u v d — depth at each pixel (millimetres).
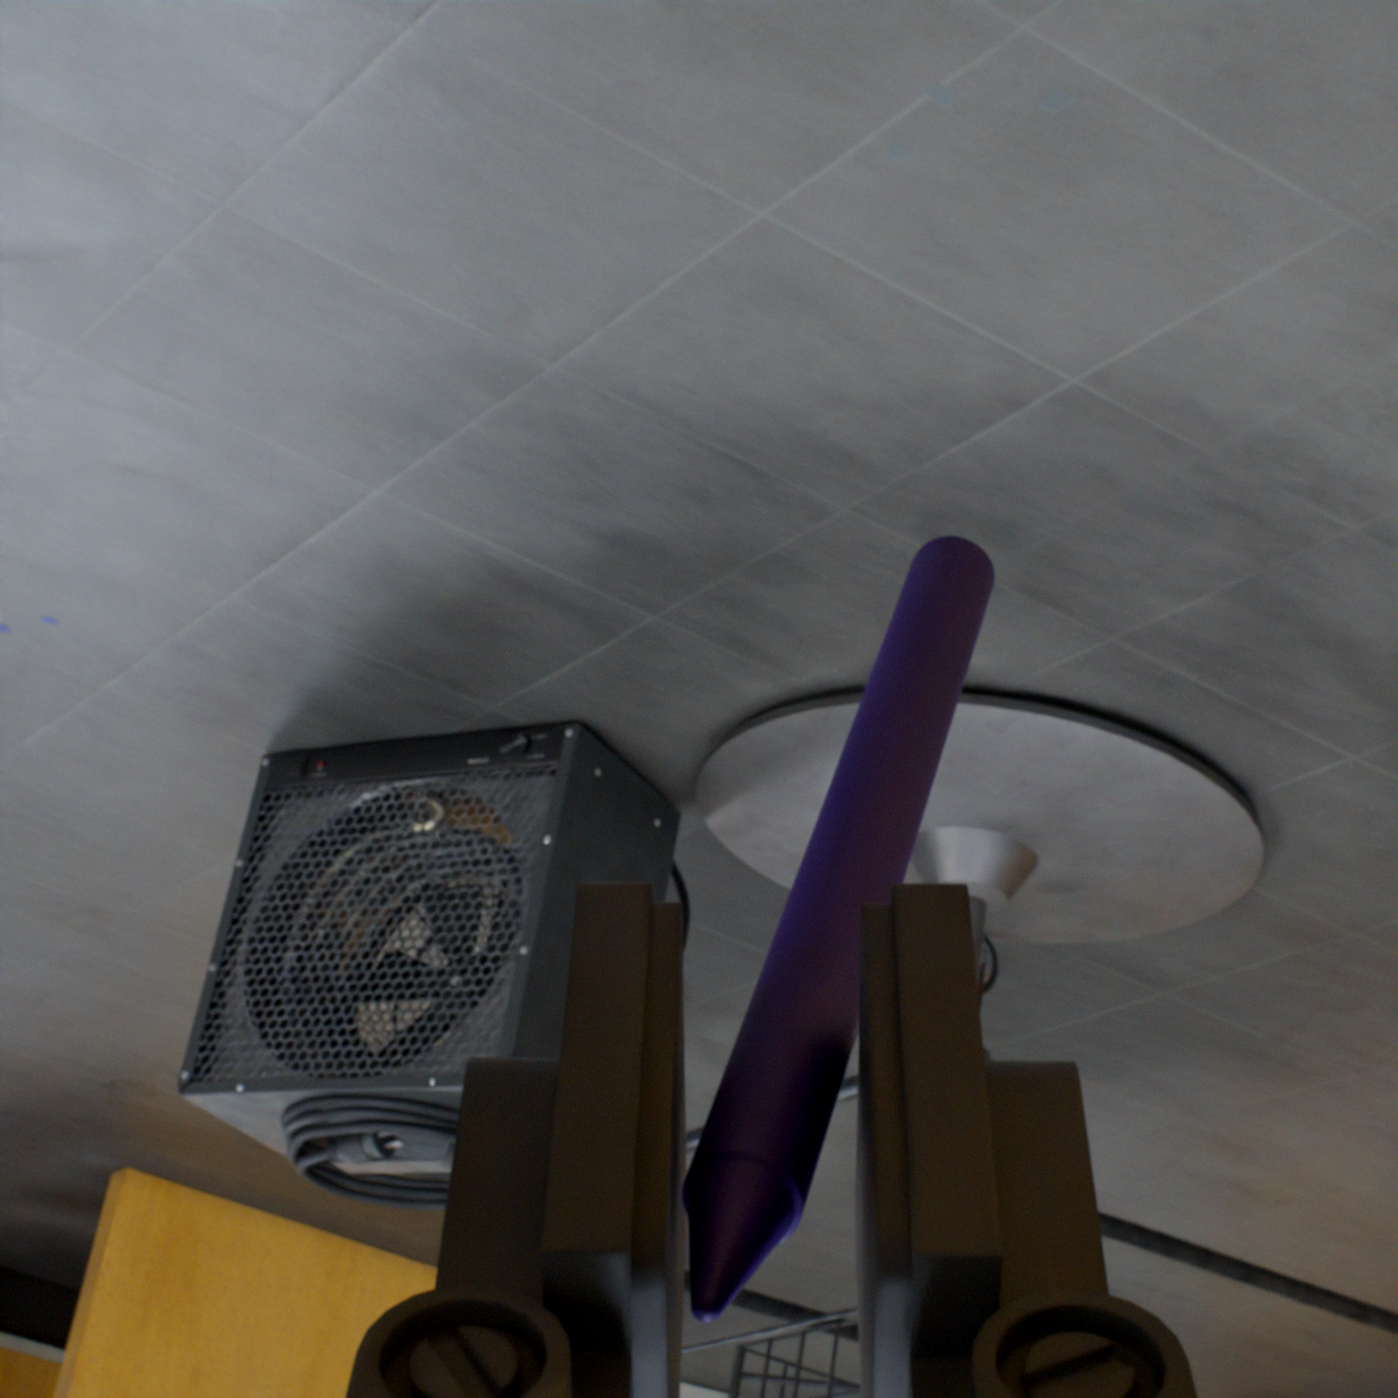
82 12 1633
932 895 205
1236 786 2247
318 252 1804
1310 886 2383
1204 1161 2998
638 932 202
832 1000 217
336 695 2350
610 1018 194
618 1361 179
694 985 2788
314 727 2410
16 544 2206
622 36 1579
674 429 1920
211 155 1732
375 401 1947
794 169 1657
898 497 1951
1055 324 1750
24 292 1896
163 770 2534
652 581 2104
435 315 1845
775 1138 201
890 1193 181
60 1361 4124
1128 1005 2665
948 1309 177
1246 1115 2863
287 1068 2310
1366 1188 2993
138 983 3022
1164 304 1716
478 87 1637
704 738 2316
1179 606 2020
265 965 2405
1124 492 1903
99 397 1998
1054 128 1591
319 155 1716
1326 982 2549
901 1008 195
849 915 226
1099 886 2362
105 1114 3437
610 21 1570
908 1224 179
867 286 1746
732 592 2100
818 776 2272
